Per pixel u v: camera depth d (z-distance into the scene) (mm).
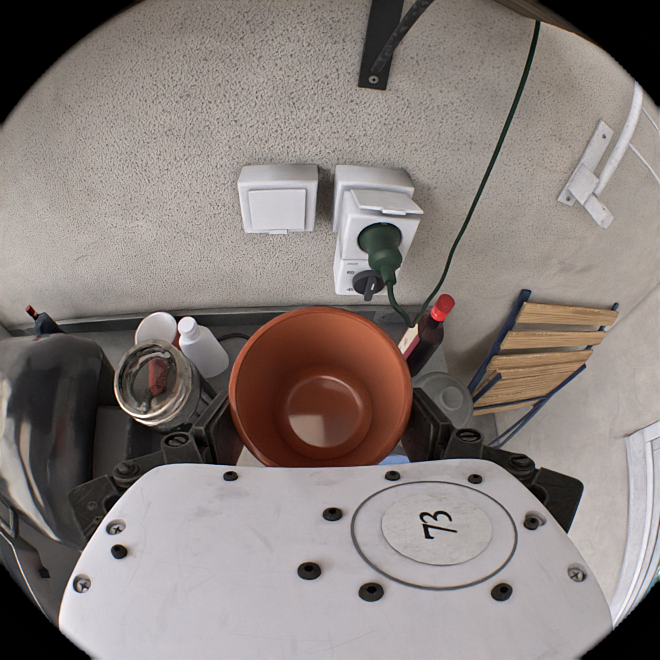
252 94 172
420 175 264
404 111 197
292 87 171
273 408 189
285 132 213
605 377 665
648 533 282
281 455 134
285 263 377
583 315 487
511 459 81
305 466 132
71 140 140
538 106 161
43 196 179
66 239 254
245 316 452
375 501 52
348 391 205
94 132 148
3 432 147
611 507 512
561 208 282
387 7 93
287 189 234
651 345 463
